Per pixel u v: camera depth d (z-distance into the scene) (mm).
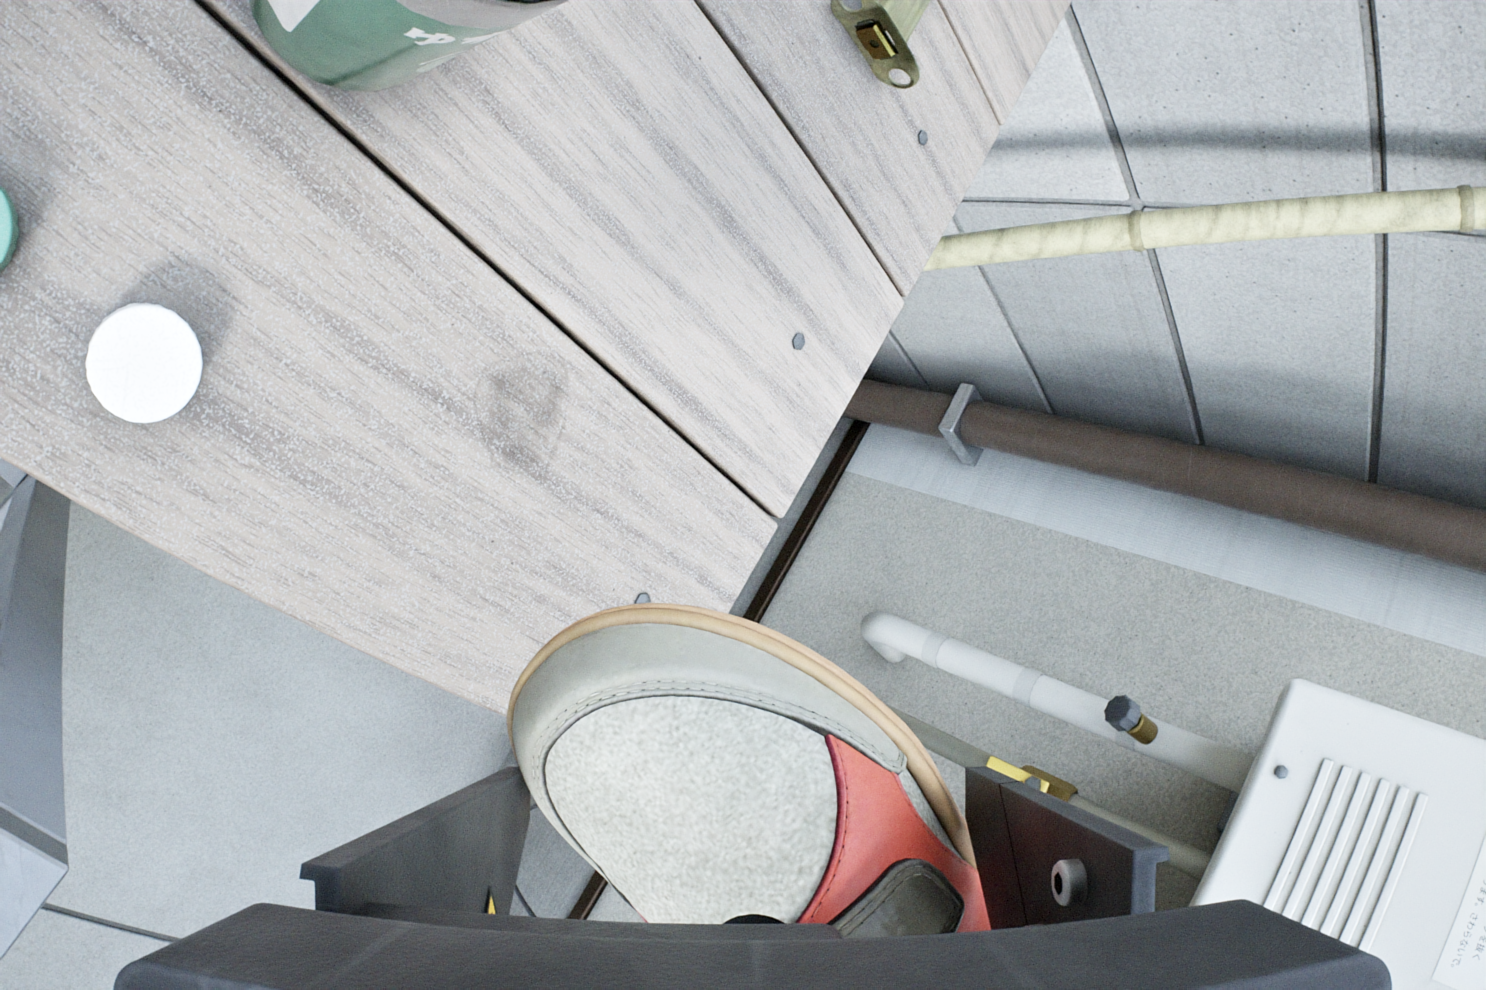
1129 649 835
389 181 229
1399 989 382
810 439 385
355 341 234
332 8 151
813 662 148
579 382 293
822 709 141
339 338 230
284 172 207
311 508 235
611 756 135
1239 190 550
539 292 274
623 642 141
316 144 211
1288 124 473
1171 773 745
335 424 235
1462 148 398
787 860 128
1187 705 770
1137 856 82
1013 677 757
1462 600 648
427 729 1172
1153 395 861
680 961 60
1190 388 818
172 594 880
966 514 1043
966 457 1057
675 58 287
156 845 903
